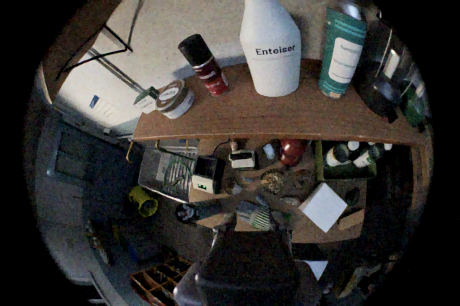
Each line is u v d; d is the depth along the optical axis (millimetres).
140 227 1794
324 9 74
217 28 178
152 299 405
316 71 185
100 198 1495
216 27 176
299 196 477
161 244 1529
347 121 140
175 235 1503
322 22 104
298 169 515
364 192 339
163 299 492
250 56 138
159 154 1461
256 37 105
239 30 179
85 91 327
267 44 109
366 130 121
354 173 389
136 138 333
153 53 234
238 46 219
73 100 370
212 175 579
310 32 139
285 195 502
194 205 408
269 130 187
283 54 118
